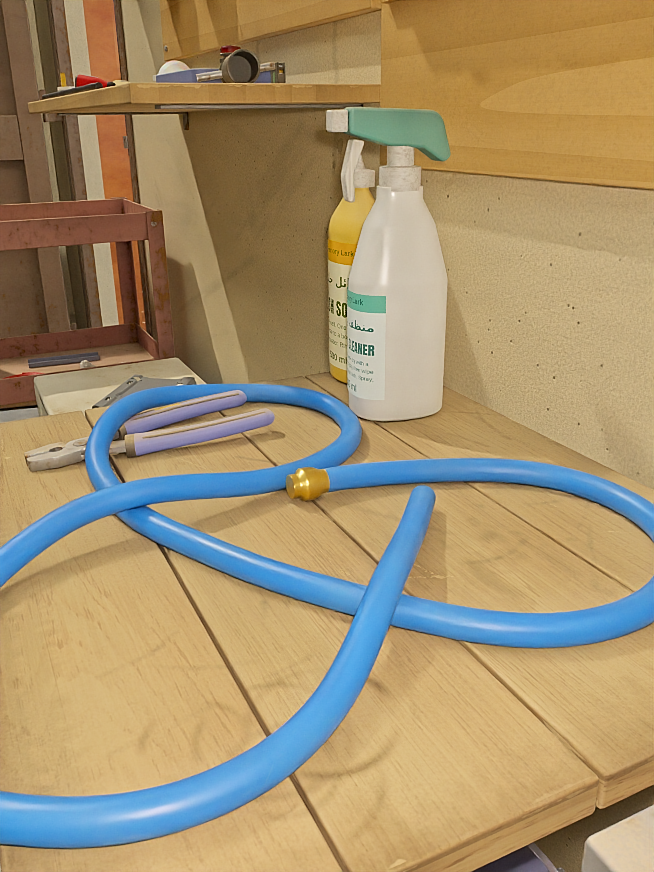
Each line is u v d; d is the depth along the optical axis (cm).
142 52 165.6
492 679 37.0
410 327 65.4
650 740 33.3
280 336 122.1
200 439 63.2
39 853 28.5
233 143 126.3
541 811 30.4
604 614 38.9
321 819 29.9
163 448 62.4
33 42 288.1
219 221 139.2
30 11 284.6
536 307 67.3
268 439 65.2
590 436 64.1
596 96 55.2
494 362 74.0
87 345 196.5
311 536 49.9
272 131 111.5
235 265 135.5
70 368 180.8
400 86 77.1
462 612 39.2
